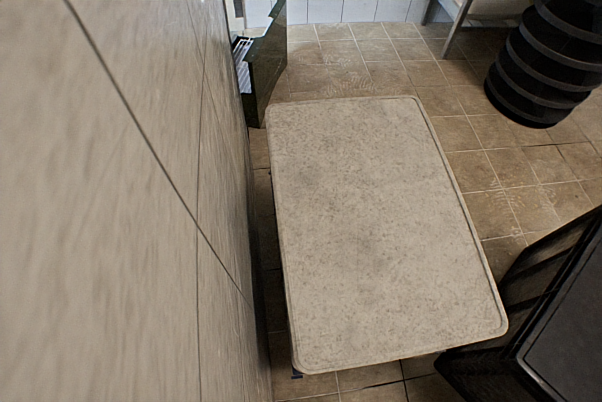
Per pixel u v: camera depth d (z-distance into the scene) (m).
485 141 1.335
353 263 0.584
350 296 0.555
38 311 0.073
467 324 0.529
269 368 0.840
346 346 0.515
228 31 0.673
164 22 0.205
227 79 0.592
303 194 0.650
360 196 0.649
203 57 0.351
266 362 0.769
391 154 0.700
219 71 0.484
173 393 0.154
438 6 1.684
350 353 0.510
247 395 0.395
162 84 0.196
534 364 0.538
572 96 1.264
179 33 0.246
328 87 1.468
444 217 0.629
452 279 0.568
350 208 0.636
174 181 0.207
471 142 1.330
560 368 0.534
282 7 1.211
